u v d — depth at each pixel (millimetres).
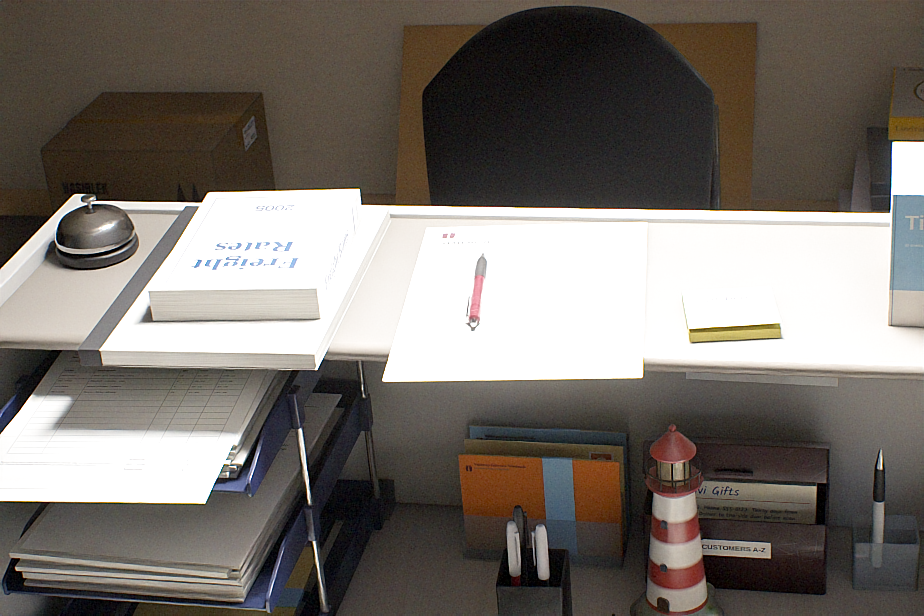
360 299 1576
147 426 1520
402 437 1849
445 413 1823
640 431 1784
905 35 3880
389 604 1734
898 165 1451
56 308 1608
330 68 4207
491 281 1581
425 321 1522
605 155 2536
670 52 2468
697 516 1615
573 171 2556
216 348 1480
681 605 1634
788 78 3982
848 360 1411
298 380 1588
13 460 1486
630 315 1502
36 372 1628
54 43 4330
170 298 1521
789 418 1741
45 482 1451
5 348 1632
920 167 1443
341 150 4303
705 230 1648
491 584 1750
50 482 1450
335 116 4263
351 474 1885
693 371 1439
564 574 1597
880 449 1648
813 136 4033
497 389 1796
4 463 1483
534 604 1591
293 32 4183
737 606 1688
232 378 1584
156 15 4237
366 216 1699
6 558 1646
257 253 1570
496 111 2549
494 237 1664
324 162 4328
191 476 1441
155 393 1571
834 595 1692
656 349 1452
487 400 1805
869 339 1439
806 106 4004
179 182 3977
